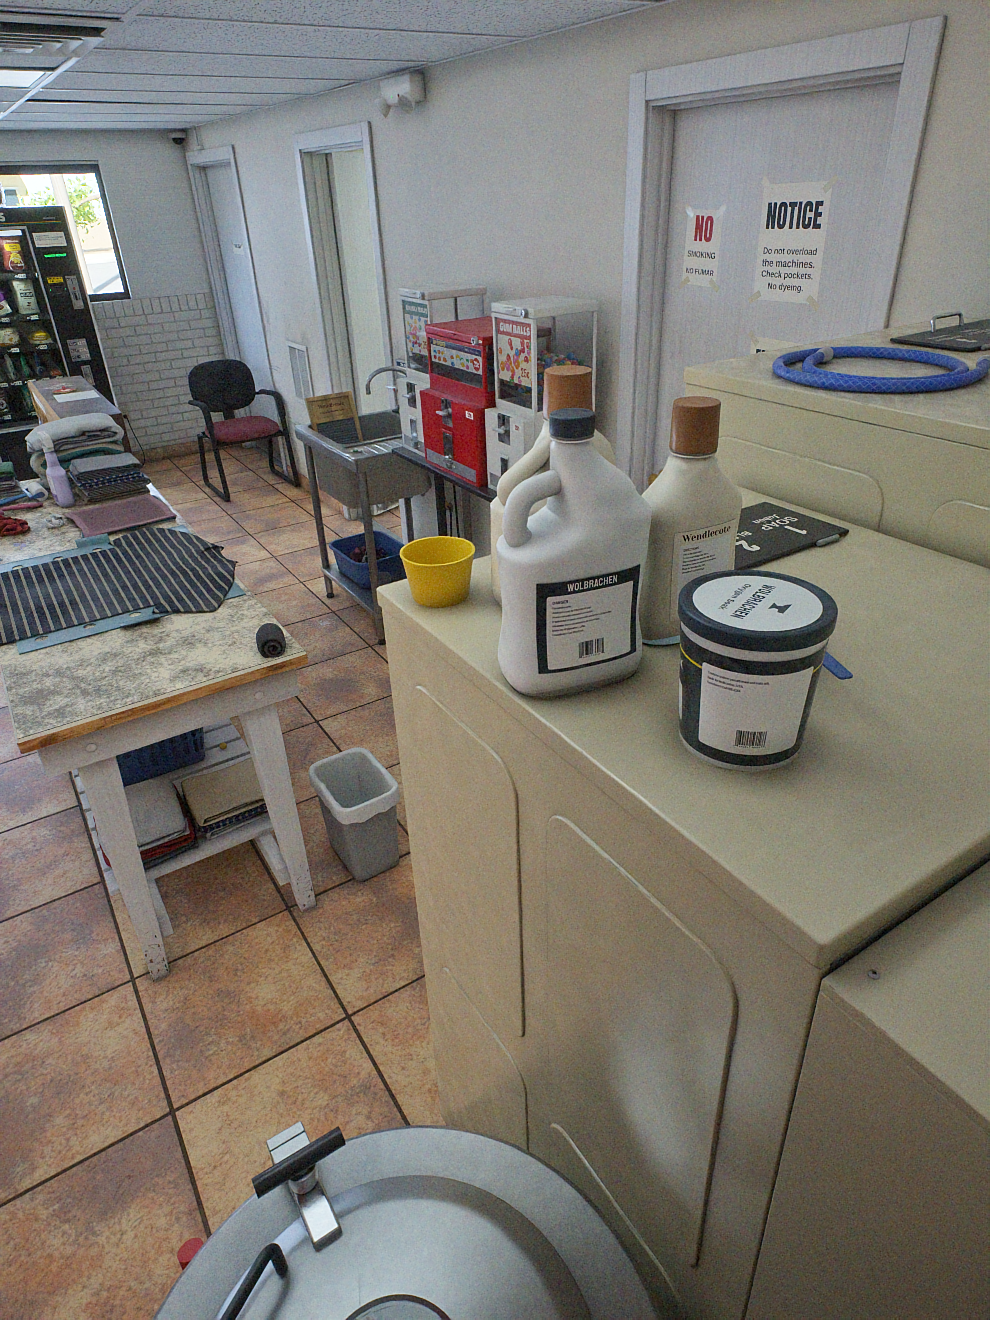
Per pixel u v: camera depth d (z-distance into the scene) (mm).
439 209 3409
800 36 1923
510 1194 948
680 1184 834
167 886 2574
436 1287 833
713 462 838
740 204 2281
